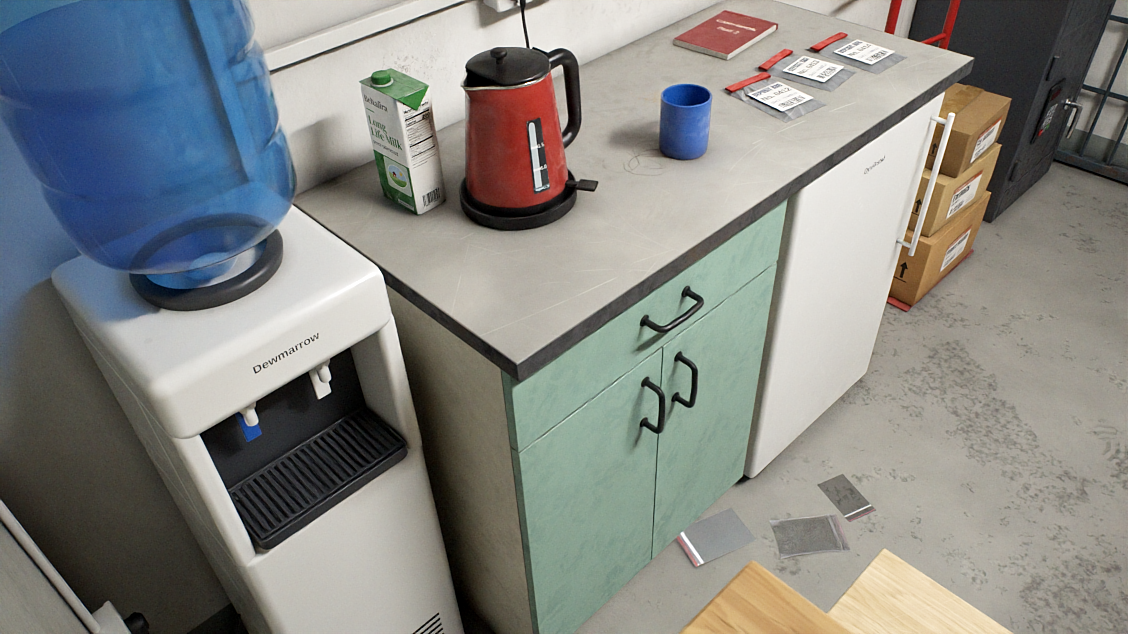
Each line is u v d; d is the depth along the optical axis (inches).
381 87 46.71
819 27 69.22
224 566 51.34
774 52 65.95
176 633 63.61
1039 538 73.27
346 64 51.32
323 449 49.85
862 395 86.69
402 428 48.96
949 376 88.25
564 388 47.06
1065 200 111.56
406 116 46.55
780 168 53.12
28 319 45.06
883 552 33.07
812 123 57.28
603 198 51.31
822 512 76.12
